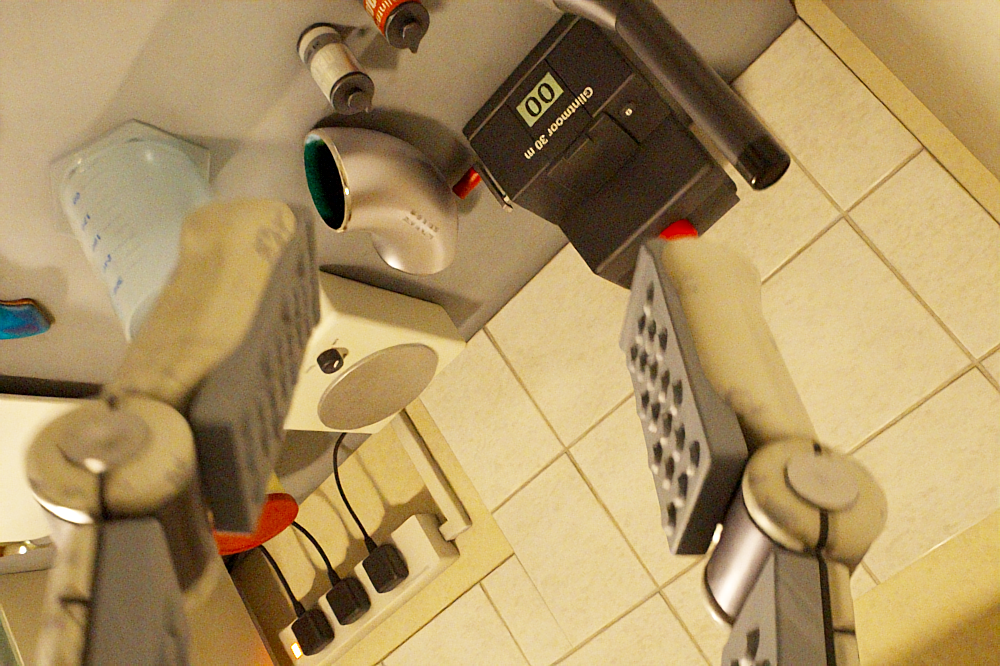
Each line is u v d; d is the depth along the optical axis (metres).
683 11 0.596
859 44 0.659
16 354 0.523
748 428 0.076
